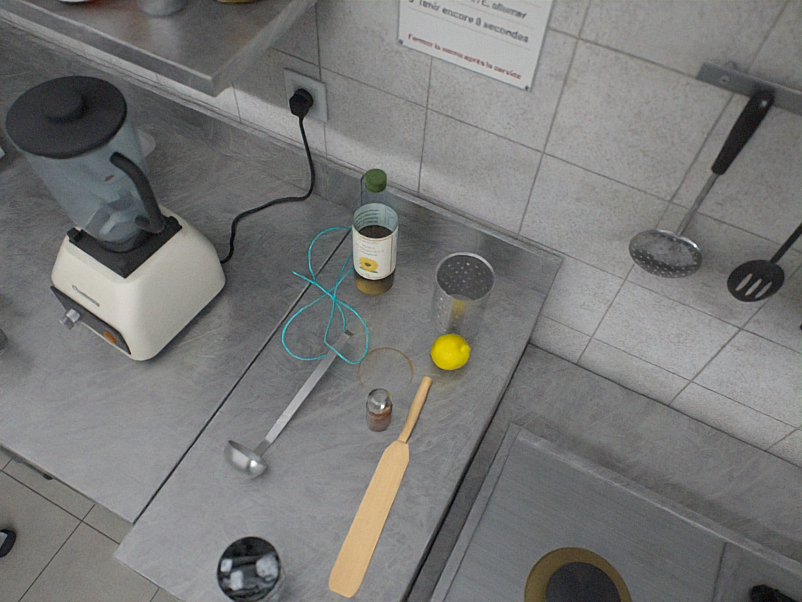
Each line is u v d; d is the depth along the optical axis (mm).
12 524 1809
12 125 810
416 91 1027
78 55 1379
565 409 1312
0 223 1253
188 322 1137
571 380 1348
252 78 1190
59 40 1395
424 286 1218
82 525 1816
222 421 1056
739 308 1048
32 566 1753
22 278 1187
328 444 1042
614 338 1259
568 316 1276
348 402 1083
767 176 851
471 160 1083
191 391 1082
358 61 1038
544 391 1332
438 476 1022
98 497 981
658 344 1210
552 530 1026
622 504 1053
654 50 797
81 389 1075
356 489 1005
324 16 1002
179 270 1049
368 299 1196
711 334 1123
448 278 1155
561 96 909
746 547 1013
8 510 1829
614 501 1055
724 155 795
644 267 1003
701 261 944
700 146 865
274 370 1109
